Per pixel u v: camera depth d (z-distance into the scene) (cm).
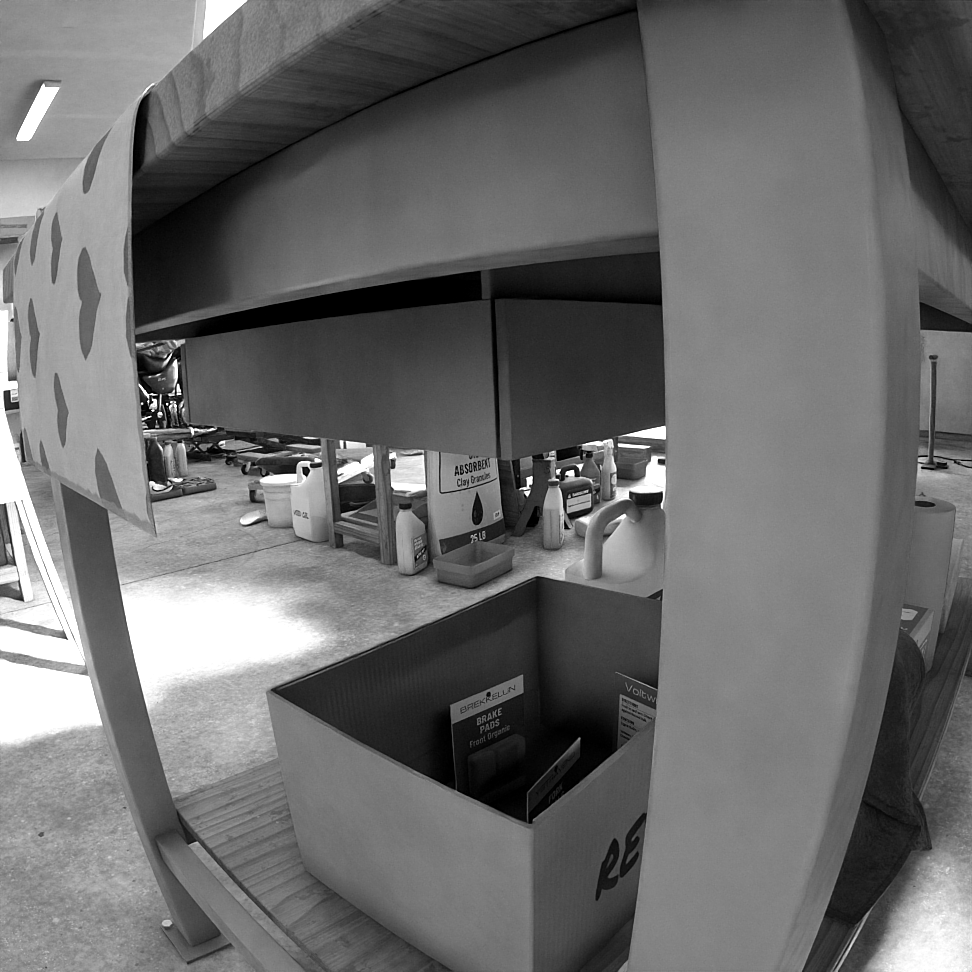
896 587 14.4
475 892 44.9
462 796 43.9
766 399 13.2
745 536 13.9
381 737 69.8
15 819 92.4
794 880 13.7
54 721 128.7
